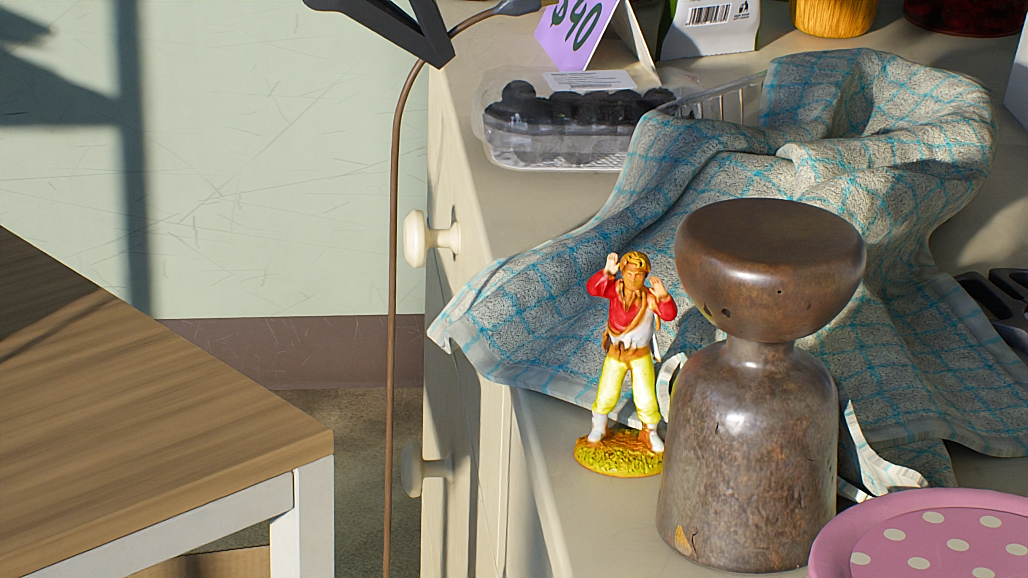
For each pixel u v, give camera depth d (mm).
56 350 1219
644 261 857
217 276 2617
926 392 934
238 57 2499
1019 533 763
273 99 2527
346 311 2658
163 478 1093
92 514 1059
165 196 2564
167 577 2040
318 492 1154
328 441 1146
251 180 2568
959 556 748
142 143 2532
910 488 795
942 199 1035
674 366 889
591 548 842
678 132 1054
